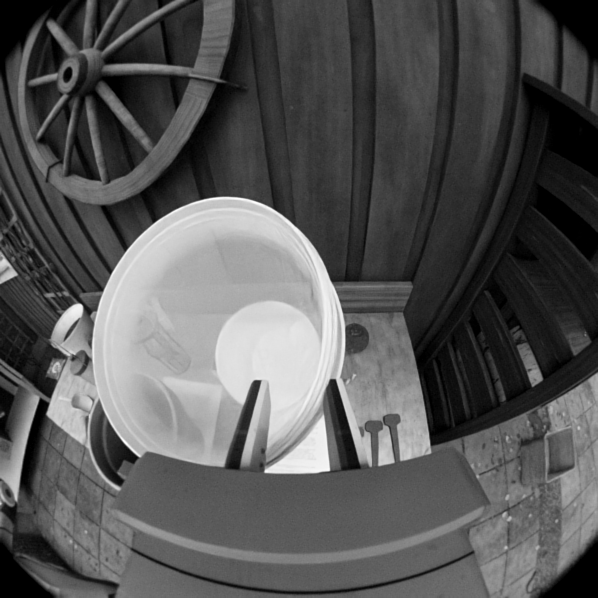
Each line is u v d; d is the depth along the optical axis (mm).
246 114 299
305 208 452
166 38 151
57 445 866
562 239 206
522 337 578
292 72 236
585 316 158
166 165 310
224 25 129
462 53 139
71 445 915
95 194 329
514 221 335
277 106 300
